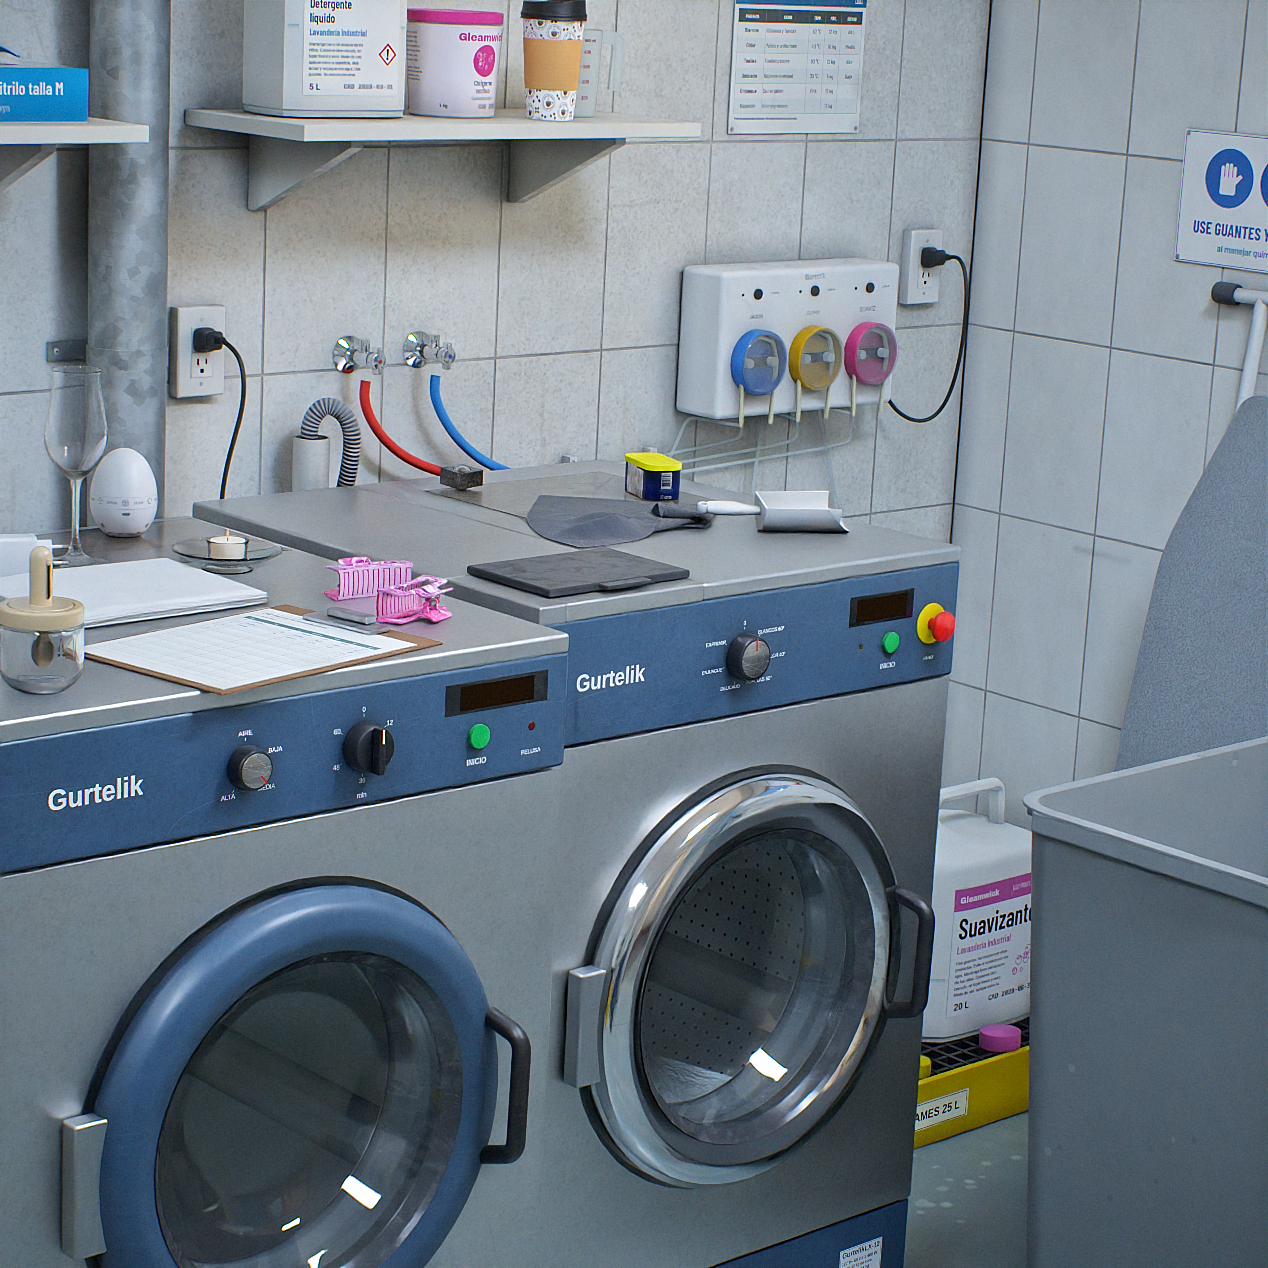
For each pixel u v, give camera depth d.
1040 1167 3.702
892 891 3.716
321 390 3.990
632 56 4.240
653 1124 3.505
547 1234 3.492
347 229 3.964
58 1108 2.846
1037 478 4.768
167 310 3.800
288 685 2.924
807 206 4.538
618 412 4.362
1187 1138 3.512
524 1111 3.134
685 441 4.466
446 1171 3.152
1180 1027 3.492
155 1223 2.900
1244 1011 3.415
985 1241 4.219
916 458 4.824
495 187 4.121
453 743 3.084
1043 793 3.663
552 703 3.167
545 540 3.649
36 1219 2.855
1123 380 4.613
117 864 2.834
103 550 3.455
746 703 3.530
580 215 4.235
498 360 4.187
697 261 4.407
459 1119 3.149
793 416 4.612
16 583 3.208
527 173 4.098
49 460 3.727
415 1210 3.142
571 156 4.025
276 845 2.959
